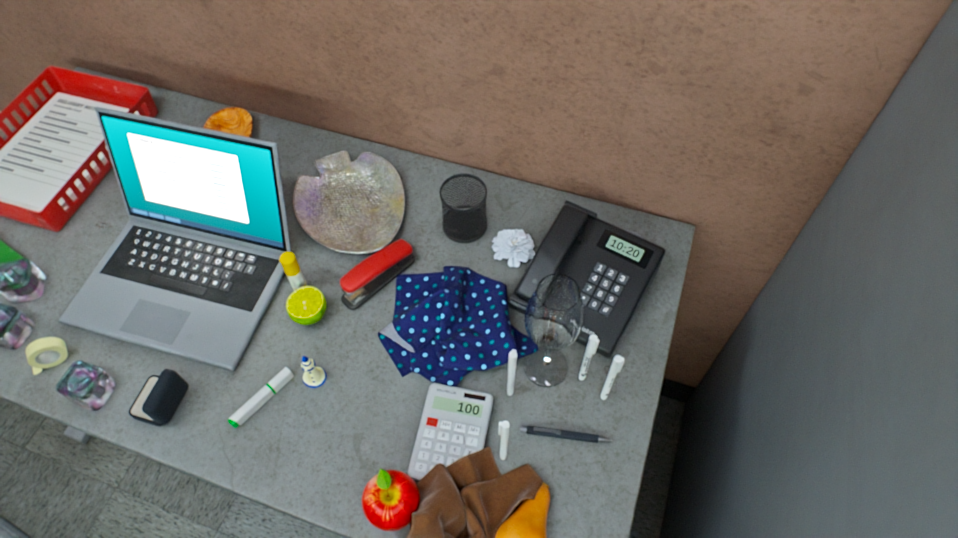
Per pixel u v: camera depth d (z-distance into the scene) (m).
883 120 0.853
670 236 1.169
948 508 0.478
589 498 0.914
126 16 1.274
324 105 1.285
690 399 1.691
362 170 1.257
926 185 0.671
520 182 1.246
